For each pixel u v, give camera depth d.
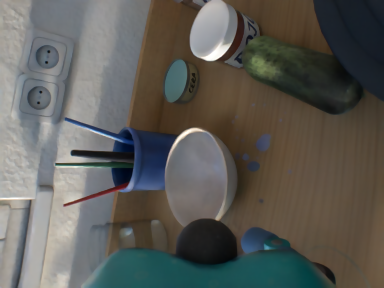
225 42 0.296
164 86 0.483
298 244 0.242
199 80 0.438
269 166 0.292
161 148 0.378
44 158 0.425
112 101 0.492
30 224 0.434
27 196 0.411
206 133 0.326
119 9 0.486
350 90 0.196
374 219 0.193
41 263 0.412
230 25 0.290
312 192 0.242
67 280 0.457
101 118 0.481
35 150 0.416
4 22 0.376
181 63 0.450
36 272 0.408
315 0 0.163
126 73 0.504
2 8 0.373
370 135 0.208
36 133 0.416
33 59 0.397
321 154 0.242
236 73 0.366
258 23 0.345
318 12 0.160
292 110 0.280
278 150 0.286
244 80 0.351
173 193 0.357
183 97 0.430
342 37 0.144
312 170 0.247
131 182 0.346
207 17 0.325
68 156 0.449
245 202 0.310
